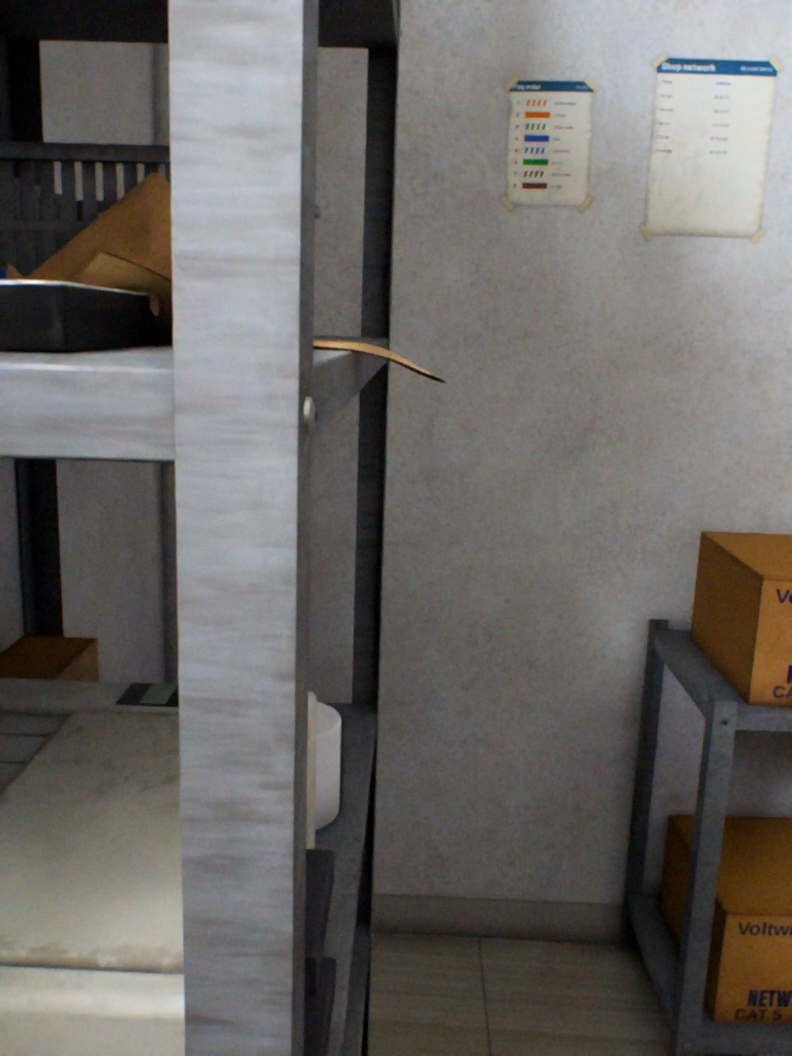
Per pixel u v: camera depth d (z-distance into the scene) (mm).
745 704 1496
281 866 301
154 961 423
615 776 1937
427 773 1947
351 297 1753
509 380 1777
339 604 1877
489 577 1857
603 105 1673
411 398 1789
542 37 1653
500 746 1930
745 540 1701
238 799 297
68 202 720
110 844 515
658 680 1888
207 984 311
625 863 1978
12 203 721
